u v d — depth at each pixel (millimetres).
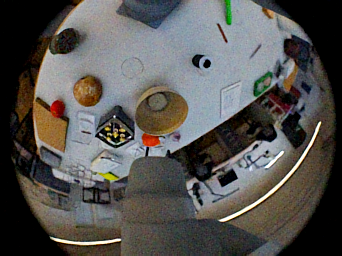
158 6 77
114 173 692
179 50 223
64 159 365
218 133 2002
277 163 1498
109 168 481
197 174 1650
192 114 447
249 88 418
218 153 2535
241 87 398
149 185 79
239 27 159
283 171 1273
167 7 83
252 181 1743
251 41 202
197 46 221
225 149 2062
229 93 402
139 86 275
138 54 201
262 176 1635
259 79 369
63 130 227
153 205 55
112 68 202
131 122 335
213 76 319
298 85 1034
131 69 227
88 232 1046
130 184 82
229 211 1648
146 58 217
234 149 1656
